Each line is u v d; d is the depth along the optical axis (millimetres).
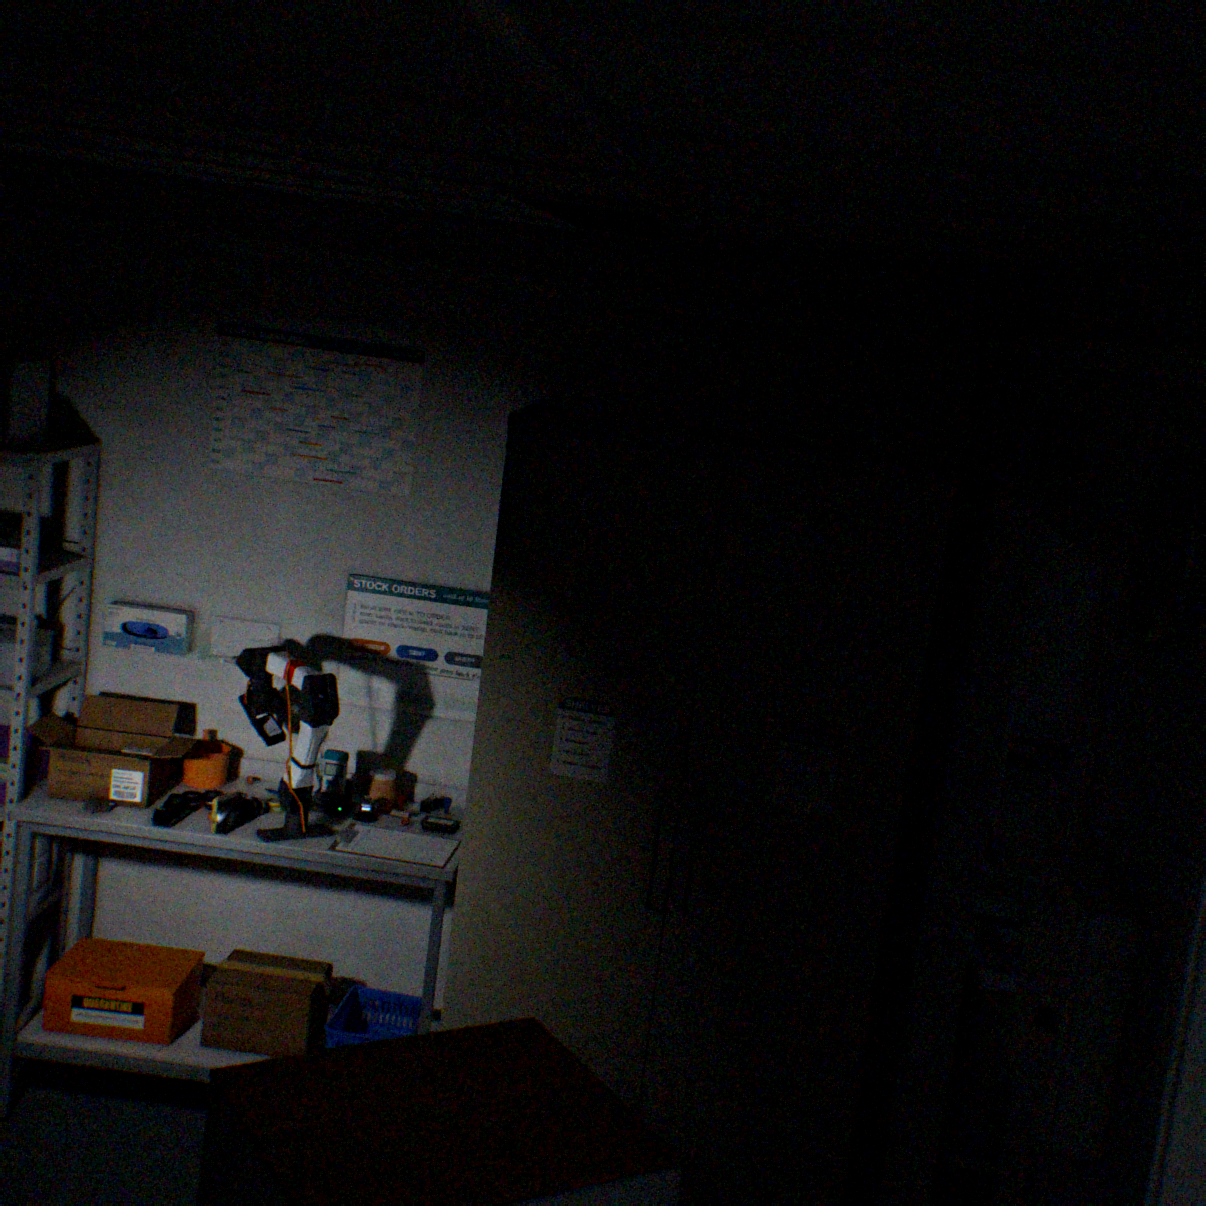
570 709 4090
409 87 1407
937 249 3129
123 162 3814
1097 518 2834
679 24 891
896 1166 4203
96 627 4815
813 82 1070
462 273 4485
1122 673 2521
